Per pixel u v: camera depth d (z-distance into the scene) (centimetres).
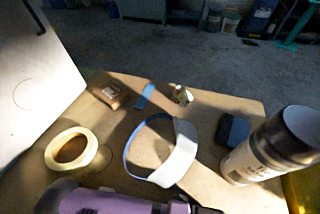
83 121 38.3
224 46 246.8
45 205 21.0
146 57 220.0
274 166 17.6
